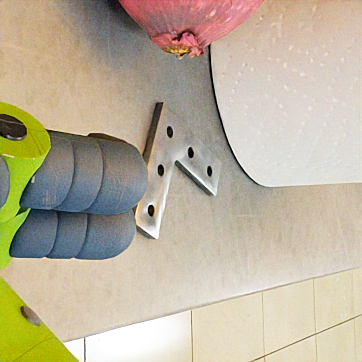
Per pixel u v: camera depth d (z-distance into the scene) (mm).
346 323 2996
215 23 268
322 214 493
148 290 309
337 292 2922
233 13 268
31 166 108
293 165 372
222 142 373
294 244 449
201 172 344
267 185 406
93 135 128
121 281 292
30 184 111
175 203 331
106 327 283
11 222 123
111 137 129
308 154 360
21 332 53
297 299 2566
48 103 259
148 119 314
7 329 53
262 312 2314
